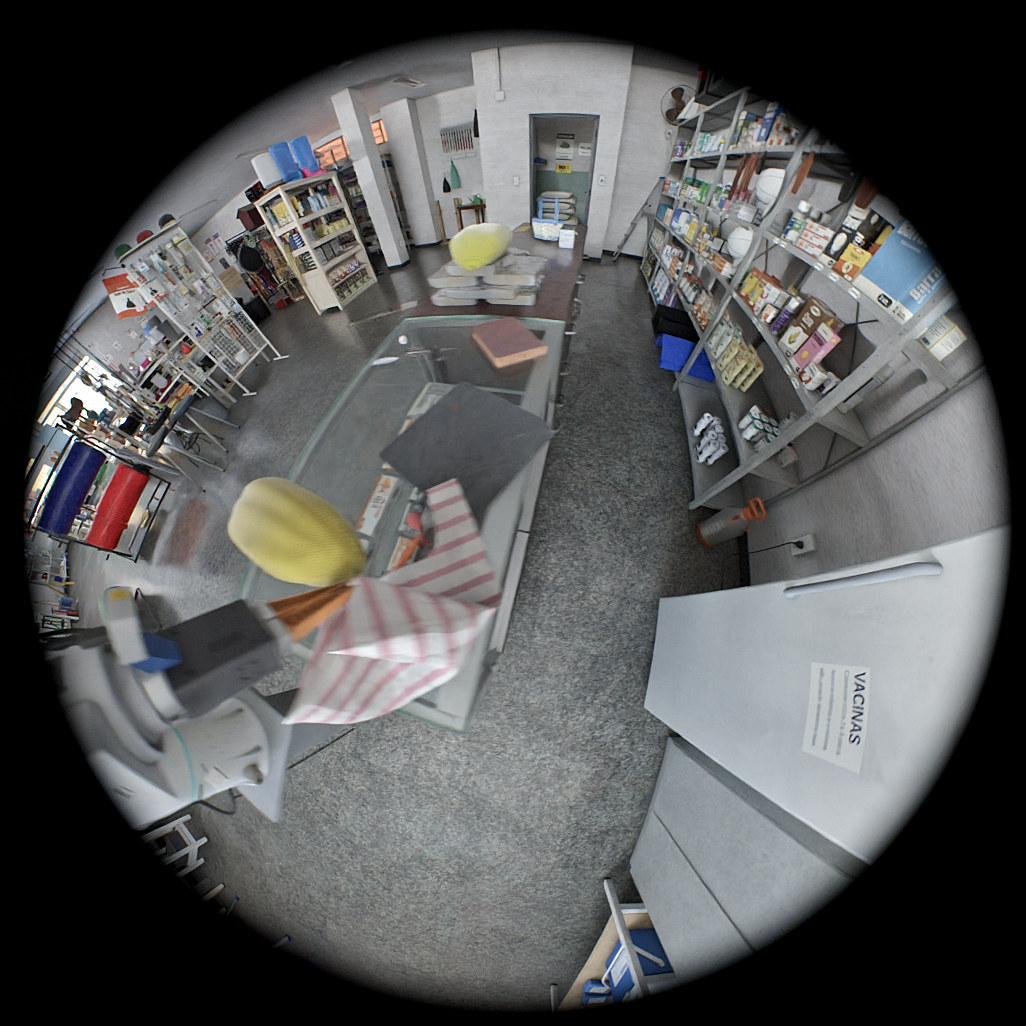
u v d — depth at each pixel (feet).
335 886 1.755
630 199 7.306
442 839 2.429
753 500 3.000
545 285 2.321
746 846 0.945
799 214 1.149
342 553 1.039
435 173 8.275
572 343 6.393
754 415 2.807
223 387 6.401
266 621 0.533
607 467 4.770
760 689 1.380
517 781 2.864
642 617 3.733
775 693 1.229
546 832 2.479
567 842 2.380
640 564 4.054
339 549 1.028
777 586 1.541
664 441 4.984
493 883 2.064
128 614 0.172
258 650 0.430
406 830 2.468
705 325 4.063
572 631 3.724
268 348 8.517
